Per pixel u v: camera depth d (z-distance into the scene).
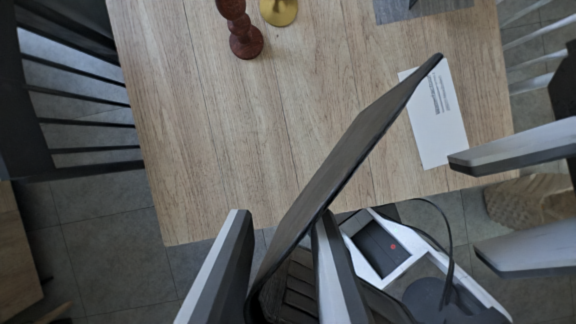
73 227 1.259
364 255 0.512
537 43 1.181
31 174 0.384
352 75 0.465
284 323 0.076
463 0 0.453
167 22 0.459
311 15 0.457
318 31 0.459
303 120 0.472
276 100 0.469
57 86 1.206
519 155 0.083
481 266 1.266
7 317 1.012
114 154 1.230
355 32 0.459
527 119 1.209
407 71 0.464
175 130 0.474
